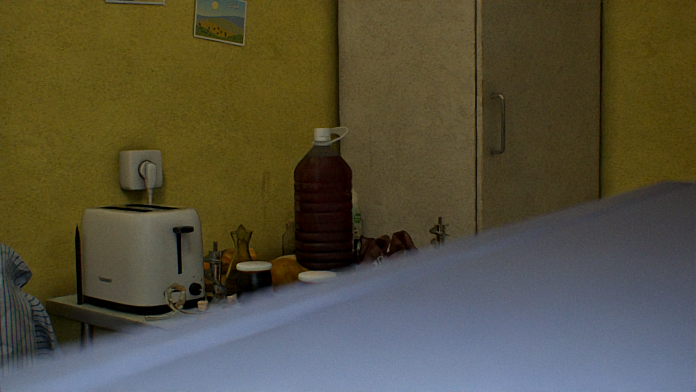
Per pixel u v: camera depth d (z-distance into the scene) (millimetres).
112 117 2013
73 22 1937
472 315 224
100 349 197
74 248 1962
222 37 2211
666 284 260
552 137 2401
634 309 229
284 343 200
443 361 184
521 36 2282
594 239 351
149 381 173
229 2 2221
